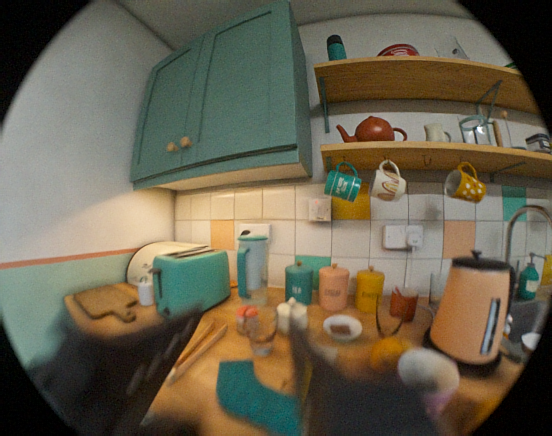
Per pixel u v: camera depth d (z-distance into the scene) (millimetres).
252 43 436
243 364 273
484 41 321
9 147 213
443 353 216
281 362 298
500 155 278
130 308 444
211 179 719
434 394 106
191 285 441
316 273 677
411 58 342
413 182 540
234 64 460
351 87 531
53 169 371
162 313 426
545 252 292
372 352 260
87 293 442
